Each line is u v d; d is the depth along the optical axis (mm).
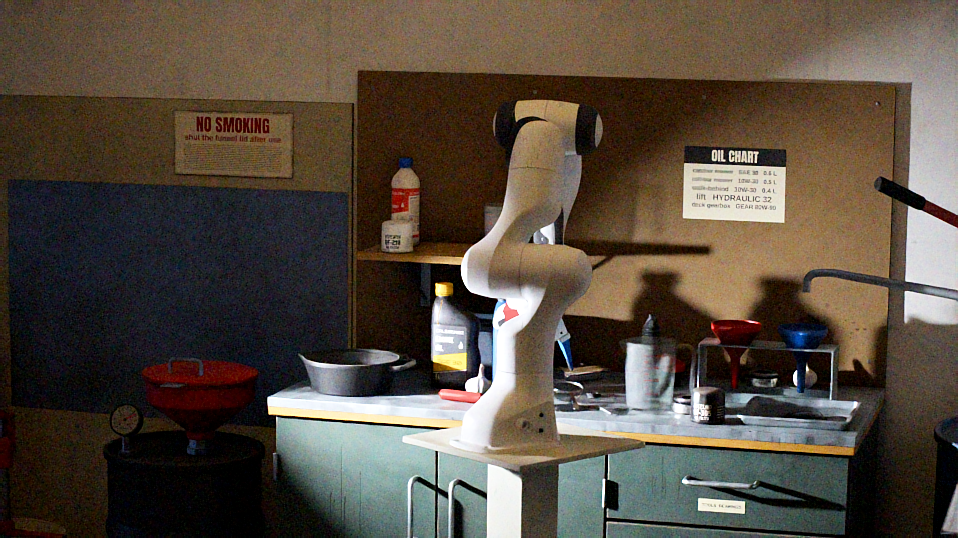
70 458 5690
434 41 5281
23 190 5633
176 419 5165
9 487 5360
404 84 5295
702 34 5093
